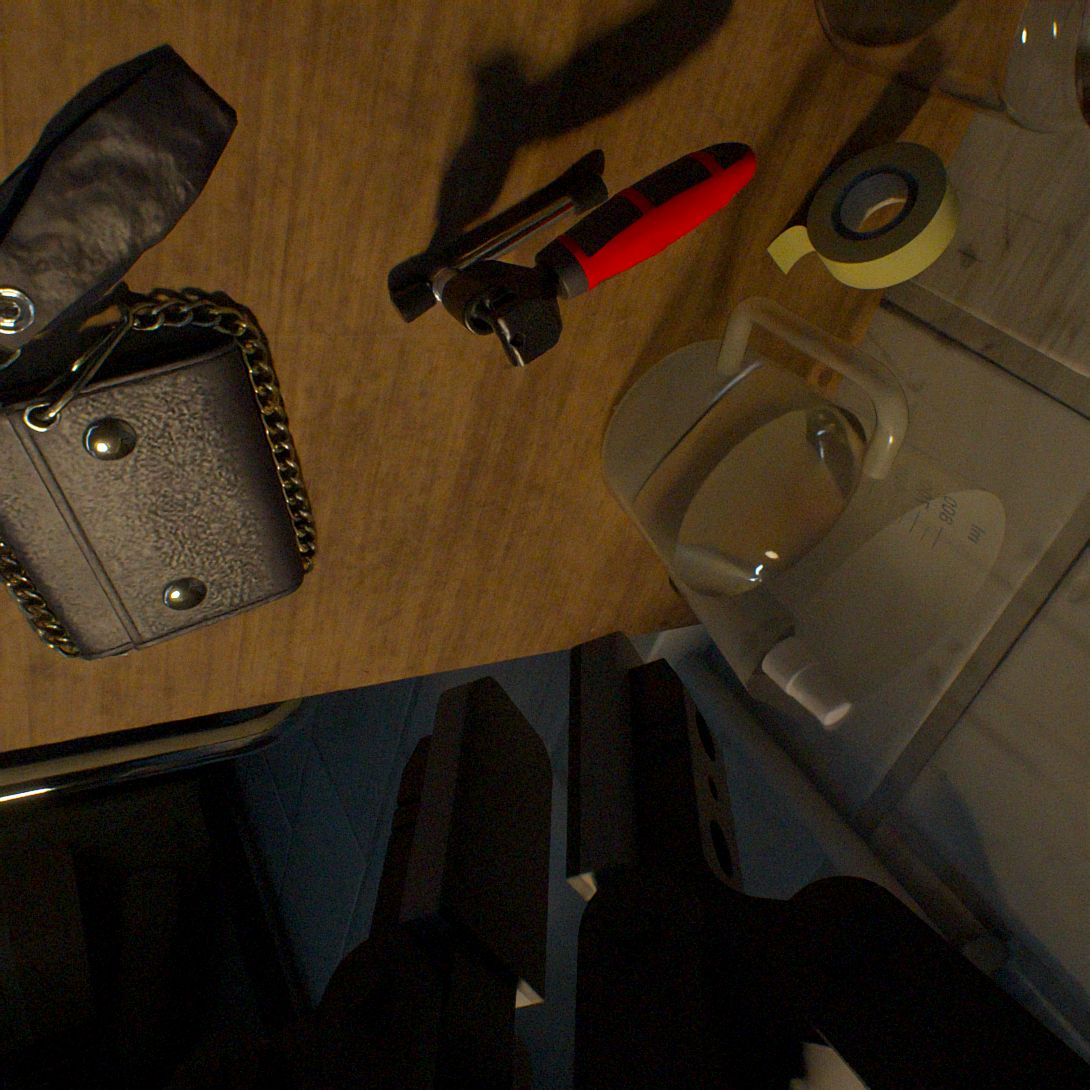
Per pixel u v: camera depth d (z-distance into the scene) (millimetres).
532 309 257
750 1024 77
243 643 365
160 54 230
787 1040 75
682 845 93
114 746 563
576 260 269
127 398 265
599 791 99
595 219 274
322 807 1235
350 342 307
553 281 273
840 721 482
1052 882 393
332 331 301
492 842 110
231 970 1809
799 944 75
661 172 278
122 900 1592
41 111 225
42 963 1392
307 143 261
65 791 541
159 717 366
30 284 240
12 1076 1662
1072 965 388
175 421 276
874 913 74
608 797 97
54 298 245
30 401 252
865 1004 69
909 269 349
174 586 312
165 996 1796
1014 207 385
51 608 301
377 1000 89
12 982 1382
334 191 273
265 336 290
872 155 360
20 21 212
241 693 381
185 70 233
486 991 99
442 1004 92
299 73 249
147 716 363
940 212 336
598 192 307
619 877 88
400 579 387
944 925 438
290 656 382
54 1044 1792
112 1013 1864
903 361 434
